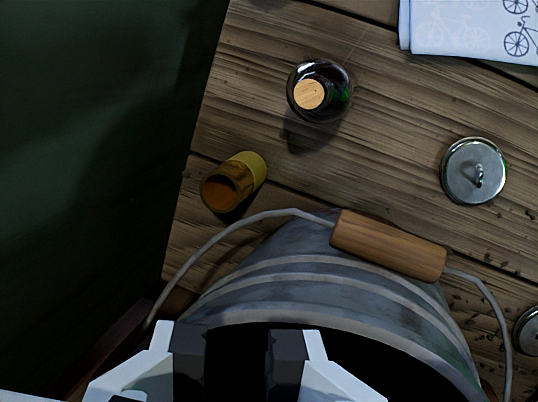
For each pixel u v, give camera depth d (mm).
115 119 310
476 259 330
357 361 342
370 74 300
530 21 247
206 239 370
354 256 231
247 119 331
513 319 325
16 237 240
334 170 326
